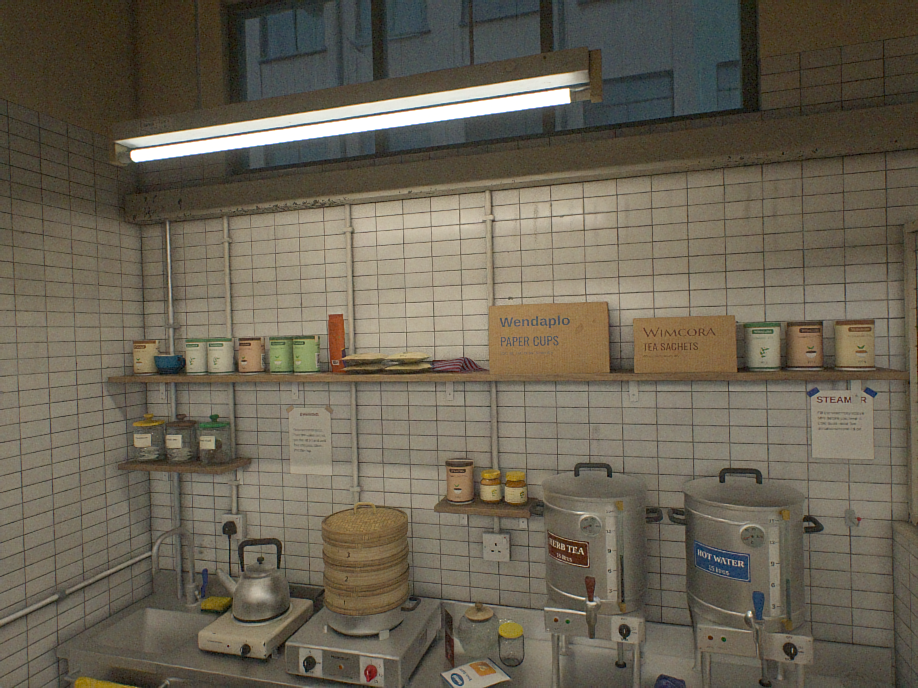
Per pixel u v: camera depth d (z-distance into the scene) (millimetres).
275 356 1986
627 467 1800
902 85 1578
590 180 1808
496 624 1910
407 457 2005
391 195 1930
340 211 2058
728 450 1718
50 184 1951
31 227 1886
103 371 2128
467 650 1821
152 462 2154
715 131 1642
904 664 1553
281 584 1947
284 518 2148
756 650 1363
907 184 1579
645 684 1623
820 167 1636
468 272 1931
